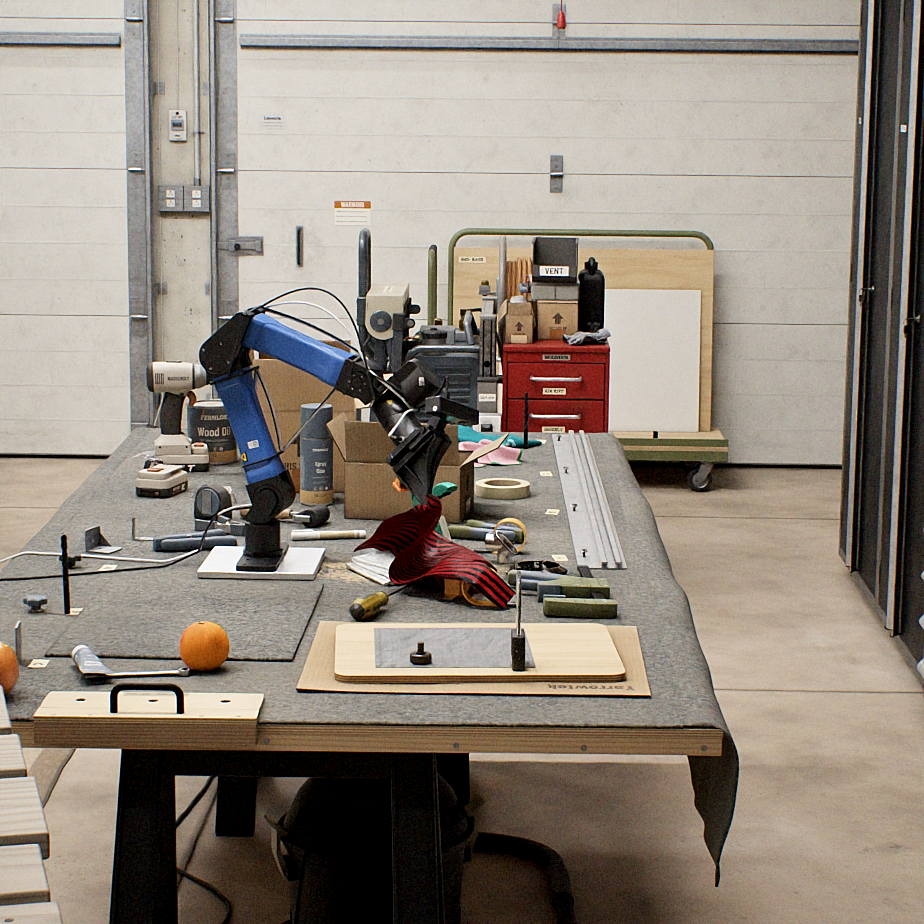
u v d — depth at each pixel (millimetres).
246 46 9269
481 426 6832
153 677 3277
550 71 9261
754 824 5082
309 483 4525
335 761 3326
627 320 9259
